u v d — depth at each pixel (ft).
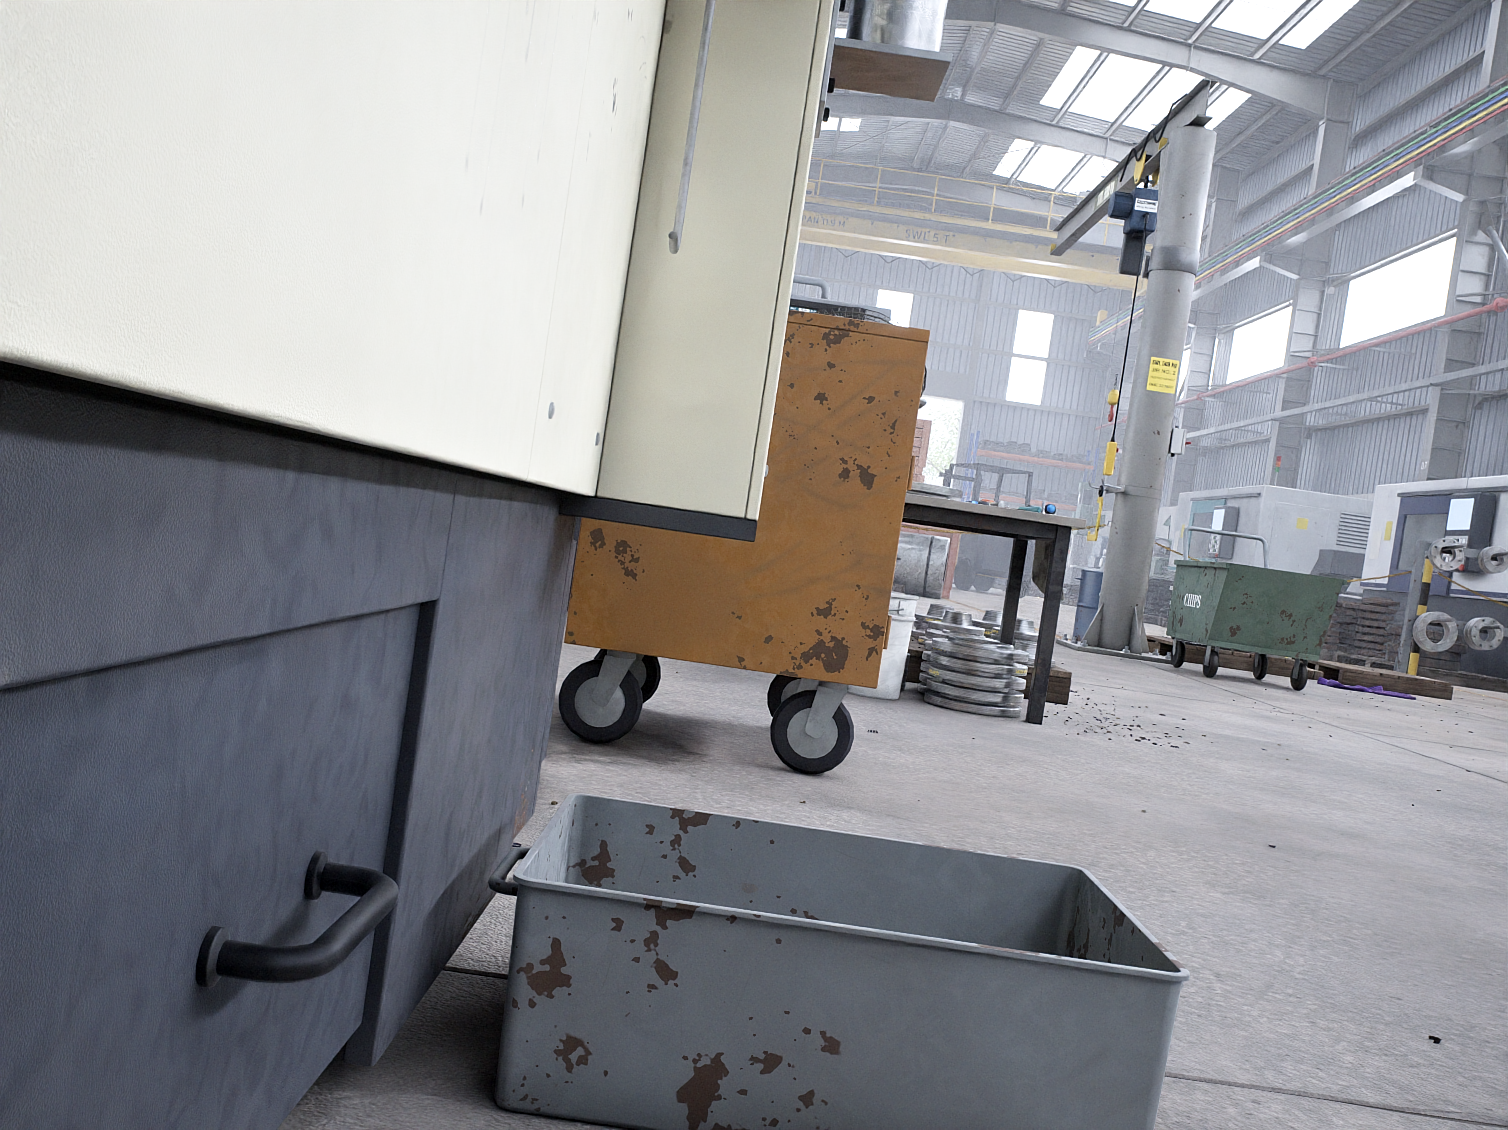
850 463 7.881
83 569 1.227
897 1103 3.042
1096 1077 3.035
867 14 4.262
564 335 3.120
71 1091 1.444
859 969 3.029
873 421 7.875
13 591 1.115
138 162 1.012
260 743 1.877
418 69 1.683
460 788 3.201
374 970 2.710
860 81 4.477
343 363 1.559
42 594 1.162
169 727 1.561
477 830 3.522
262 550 1.671
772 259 4.136
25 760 1.247
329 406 1.532
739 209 4.133
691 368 4.145
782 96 4.125
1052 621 12.649
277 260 1.313
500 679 3.536
